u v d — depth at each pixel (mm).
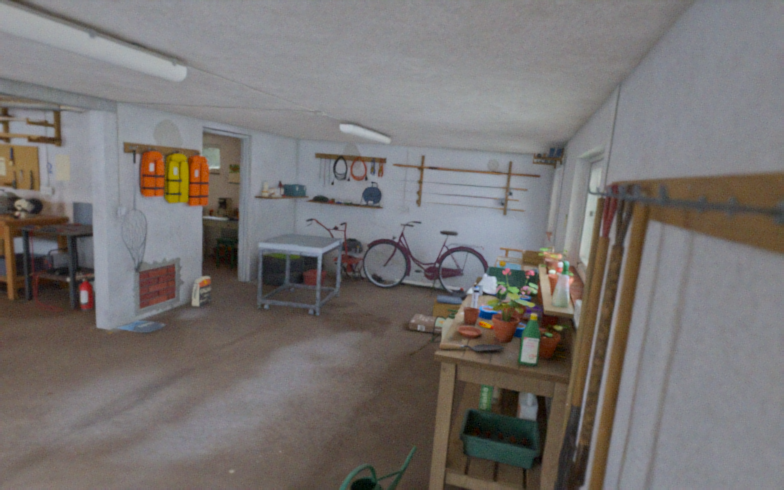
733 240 659
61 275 4913
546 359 2151
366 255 6689
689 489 754
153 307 4776
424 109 3040
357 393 3447
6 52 2285
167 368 3599
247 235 6331
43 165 5365
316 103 3175
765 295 598
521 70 1800
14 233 4830
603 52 1482
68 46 1606
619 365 852
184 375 3506
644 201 701
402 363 4066
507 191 6551
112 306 4287
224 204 7608
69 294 5223
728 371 672
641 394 1077
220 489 2321
